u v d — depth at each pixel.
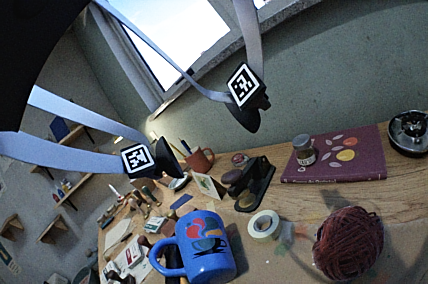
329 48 0.233
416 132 0.102
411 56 0.100
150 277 0.239
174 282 0.158
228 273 0.162
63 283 0.494
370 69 0.195
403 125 0.133
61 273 0.547
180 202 0.477
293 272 0.138
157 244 0.214
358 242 0.076
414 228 0.050
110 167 0.081
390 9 0.082
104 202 1.052
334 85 0.272
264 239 0.203
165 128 0.840
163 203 0.540
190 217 0.235
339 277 0.074
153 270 0.258
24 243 0.389
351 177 0.186
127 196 0.660
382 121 0.225
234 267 0.165
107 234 0.540
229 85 0.094
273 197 0.286
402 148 0.126
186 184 0.575
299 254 0.157
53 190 0.775
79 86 1.038
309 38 0.247
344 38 0.199
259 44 0.052
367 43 0.170
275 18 0.240
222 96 0.087
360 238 0.078
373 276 0.058
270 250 0.190
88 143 1.056
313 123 0.357
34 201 0.619
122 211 0.710
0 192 0.342
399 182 0.114
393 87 0.171
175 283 0.156
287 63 0.313
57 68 0.879
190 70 0.609
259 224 0.239
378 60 0.171
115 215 0.685
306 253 0.151
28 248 0.402
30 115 0.694
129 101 0.938
